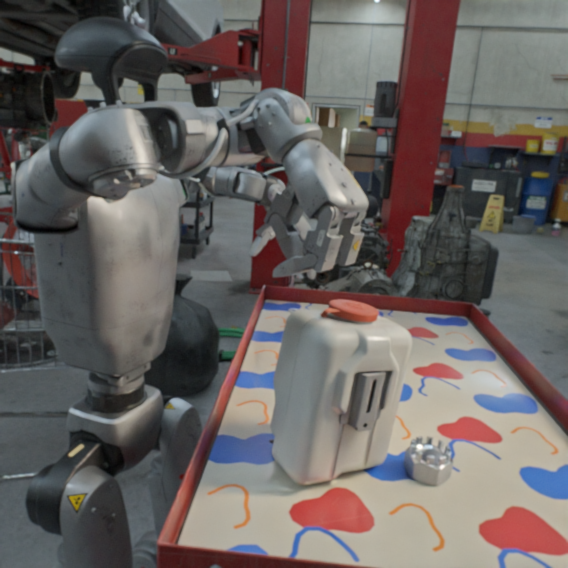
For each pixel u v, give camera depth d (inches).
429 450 23.11
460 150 408.16
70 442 31.09
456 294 101.88
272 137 19.52
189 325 91.52
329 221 18.31
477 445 25.20
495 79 390.73
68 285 26.44
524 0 374.23
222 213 336.20
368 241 122.98
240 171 39.31
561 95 384.61
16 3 110.44
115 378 29.98
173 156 19.32
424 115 154.69
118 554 28.64
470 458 24.07
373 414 20.63
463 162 390.91
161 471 35.95
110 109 17.48
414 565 17.58
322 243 18.57
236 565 16.09
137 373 31.30
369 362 19.98
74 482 27.68
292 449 20.75
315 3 402.56
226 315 139.91
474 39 386.86
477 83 393.86
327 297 46.14
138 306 28.34
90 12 100.19
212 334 95.00
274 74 147.90
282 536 18.47
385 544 18.43
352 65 408.44
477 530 19.44
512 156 387.48
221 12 223.87
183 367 91.15
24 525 61.22
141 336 29.30
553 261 249.73
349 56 407.22
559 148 393.74
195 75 188.23
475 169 381.77
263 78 148.31
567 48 376.34
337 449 20.95
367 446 21.77
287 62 146.90
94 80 26.75
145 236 27.44
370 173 400.64
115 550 28.43
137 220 26.89
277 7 143.23
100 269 25.81
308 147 19.13
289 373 21.18
